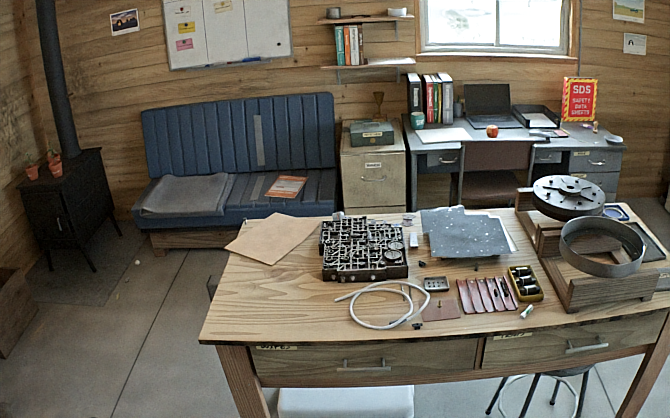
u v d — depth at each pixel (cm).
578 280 117.1
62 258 324.7
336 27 285.0
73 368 222.8
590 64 310.0
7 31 284.5
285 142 325.5
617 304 120.6
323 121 320.6
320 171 332.1
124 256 325.3
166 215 301.8
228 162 330.6
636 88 315.9
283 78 322.0
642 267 134.1
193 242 319.8
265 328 124.5
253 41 308.4
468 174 309.5
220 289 140.5
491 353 125.2
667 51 299.3
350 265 141.1
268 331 123.4
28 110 312.0
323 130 322.5
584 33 299.4
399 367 127.5
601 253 143.6
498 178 302.0
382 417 159.8
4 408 187.8
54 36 268.7
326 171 330.5
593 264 116.8
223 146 327.1
